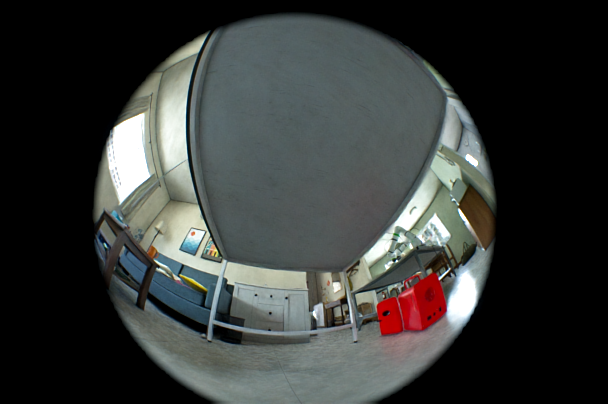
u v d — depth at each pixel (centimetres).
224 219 71.3
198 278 132.5
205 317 66.3
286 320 114.5
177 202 257.5
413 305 39.4
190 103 23.8
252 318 107.3
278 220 72.2
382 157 45.3
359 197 61.5
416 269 154.7
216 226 75.7
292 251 95.1
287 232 79.5
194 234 210.8
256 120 36.8
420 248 81.8
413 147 38.1
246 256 101.9
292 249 93.1
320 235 82.1
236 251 96.8
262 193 59.7
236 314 105.7
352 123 37.0
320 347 71.1
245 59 16.9
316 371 25.7
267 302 127.1
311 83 27.0
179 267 129.5
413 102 21.4
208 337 46.8
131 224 102.6
